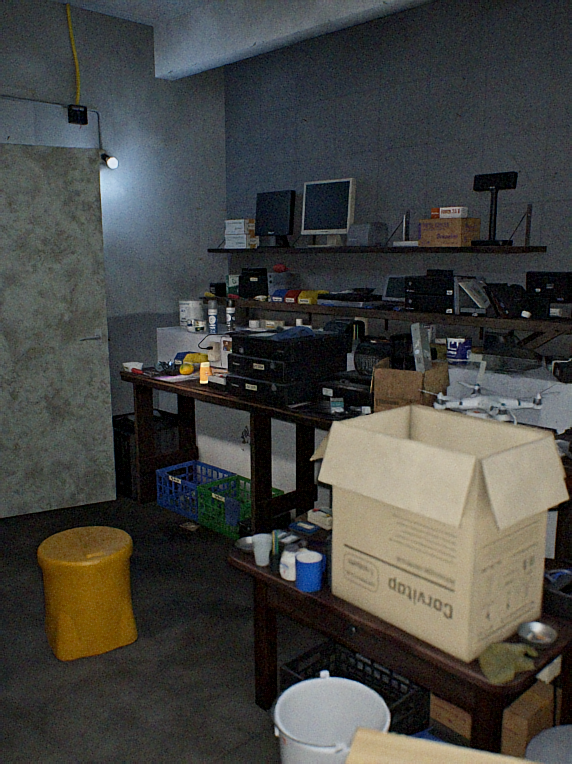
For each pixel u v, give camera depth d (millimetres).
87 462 4204
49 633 2690
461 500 1567
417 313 3562
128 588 2745
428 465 1648
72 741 2200
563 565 2173
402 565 1777
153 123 4488
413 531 1735
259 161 4677
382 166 3962
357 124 4050
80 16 4065
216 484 4012
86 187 3943
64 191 3894
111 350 4495
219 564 3440
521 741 2061
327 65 4152
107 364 4161
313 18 3458
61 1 3954
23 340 3926
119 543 2720
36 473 4079
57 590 2607
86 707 2364
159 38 4369
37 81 3944
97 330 4098
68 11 3986
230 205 4948
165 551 3591
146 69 4403
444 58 3594
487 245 3380
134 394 4136
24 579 3289
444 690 1790
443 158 3674
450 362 3144
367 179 4050
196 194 4790
